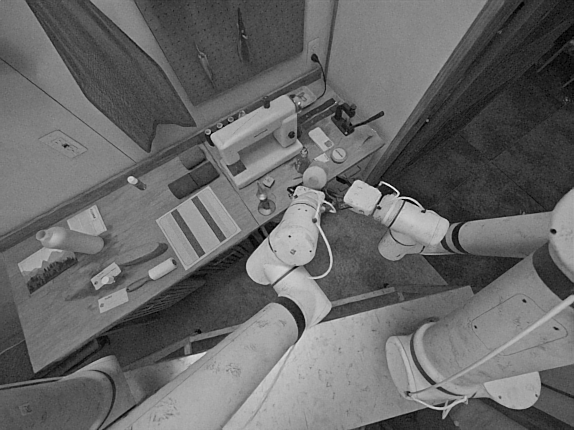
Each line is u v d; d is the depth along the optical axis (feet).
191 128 3.442
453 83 2.771
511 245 1.504
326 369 2.595
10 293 3.994
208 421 0.879
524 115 7.093
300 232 1.433
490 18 1.936
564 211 0.766
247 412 2.471
